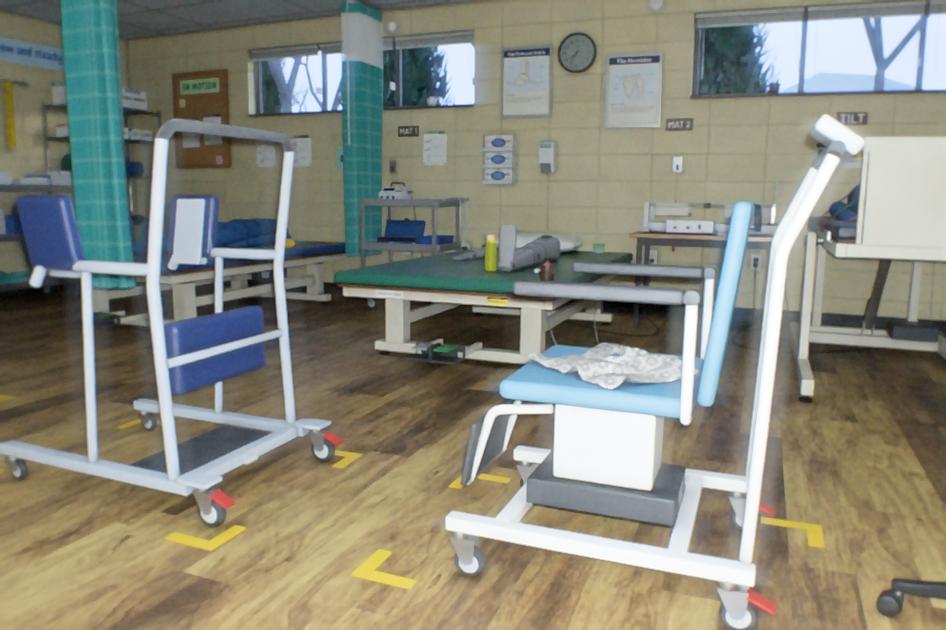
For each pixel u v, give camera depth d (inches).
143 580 65.21
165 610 60.51
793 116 195.73
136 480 78.52
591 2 211.16
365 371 145.32
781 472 92.96
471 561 66.02
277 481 88.86
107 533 74.20
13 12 233.53
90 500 82.19
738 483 75.18
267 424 97.40
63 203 75.46
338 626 58.80
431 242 215.80
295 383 135.47
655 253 213.69
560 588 65.01
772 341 54.74
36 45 243.09
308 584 65.20
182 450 89.50
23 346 165.23
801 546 72.88
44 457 83.94
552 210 225.24
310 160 255.23
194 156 273.82
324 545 72.65
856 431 109.54
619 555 60.43
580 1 212.30
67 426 108.44
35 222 77.52
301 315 212.19
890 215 112.83
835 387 135.50
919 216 111.31
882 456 98.71
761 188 201.64
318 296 233.90
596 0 210.54
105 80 140.65
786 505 82.82
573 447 68.06
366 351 163.98
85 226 148.44
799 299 202.29
